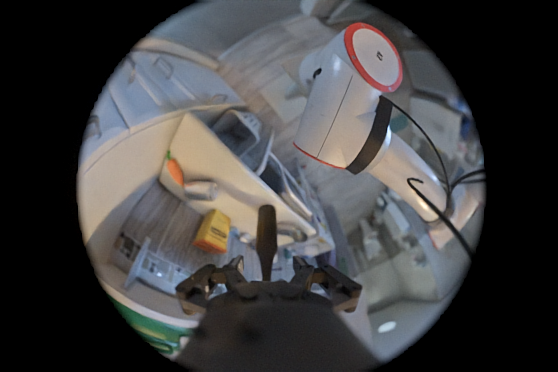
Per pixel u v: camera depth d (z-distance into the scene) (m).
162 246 0.232
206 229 0.348
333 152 0.151
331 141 0.143
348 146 0.136
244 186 0.366
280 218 0.494
